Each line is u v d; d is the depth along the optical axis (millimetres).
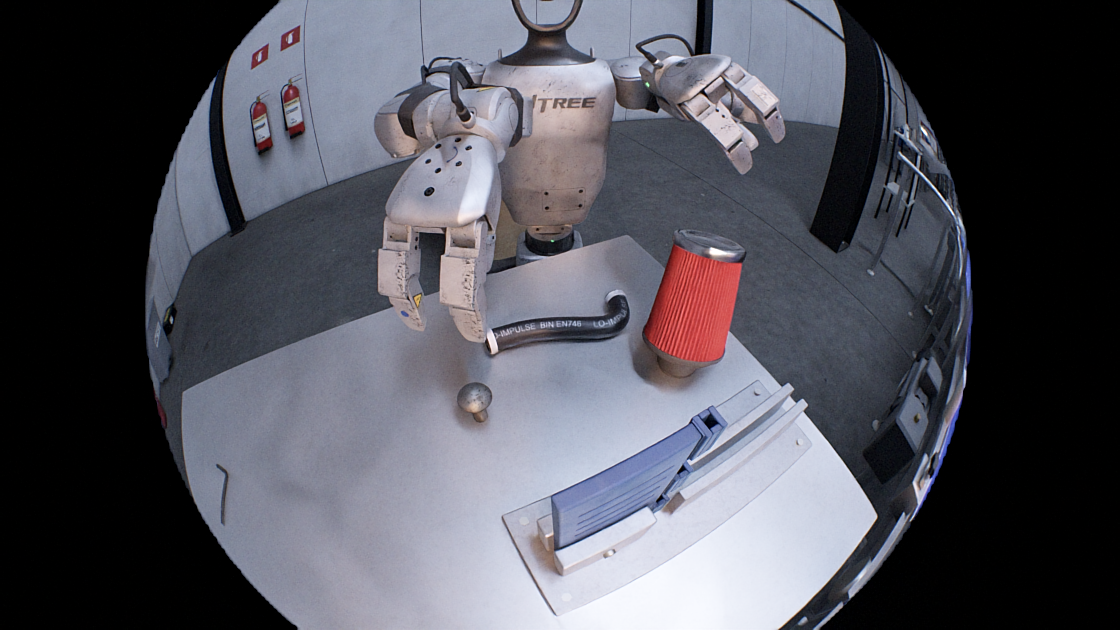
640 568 237
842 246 2160
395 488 292
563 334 408
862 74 1246
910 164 1288
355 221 2344
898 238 2415
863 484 635
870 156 1714
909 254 2233
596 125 532
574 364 398
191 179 1804
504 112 284
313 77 2143
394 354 404
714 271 311
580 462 318
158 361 1061
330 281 1878
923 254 2284
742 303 1745
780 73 4261
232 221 2348
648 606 218
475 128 270
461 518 277
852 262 2049
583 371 391
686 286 325
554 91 491
